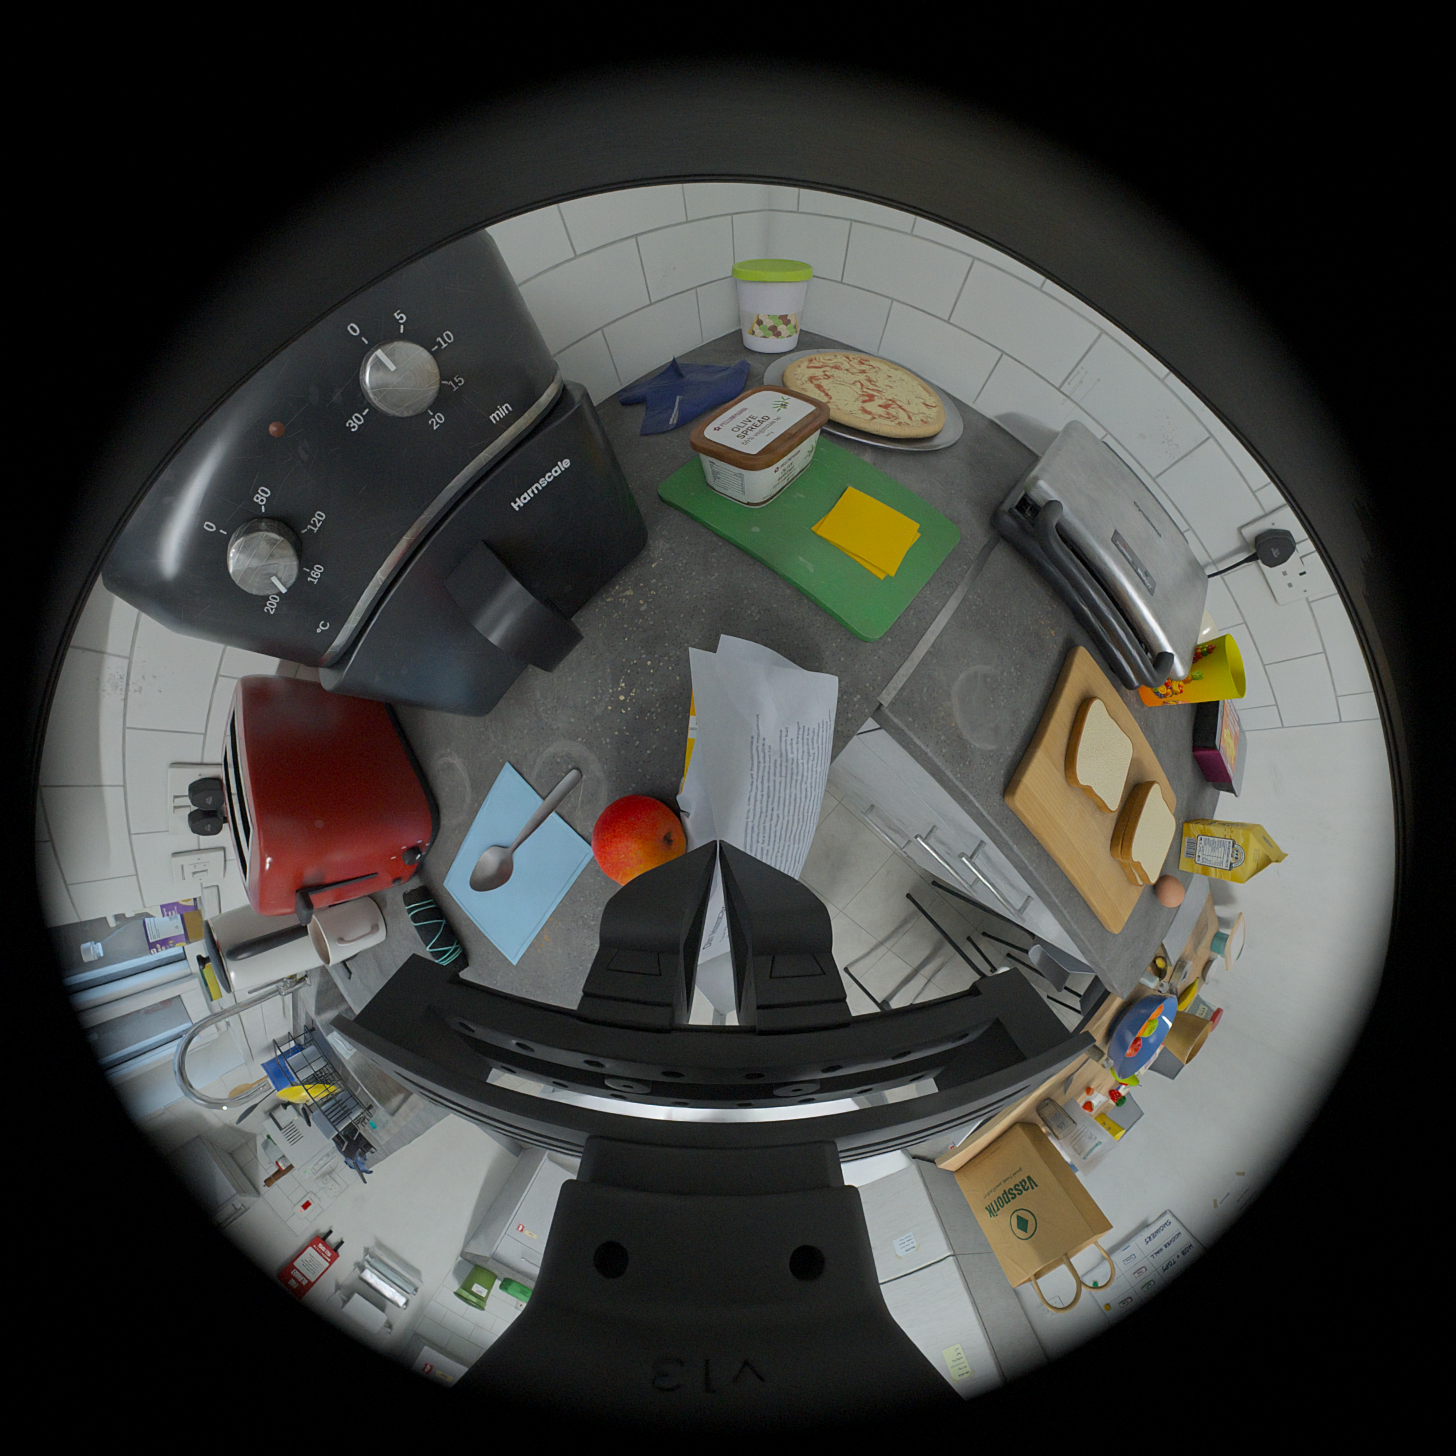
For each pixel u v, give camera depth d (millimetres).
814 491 259
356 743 213
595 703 272
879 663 255
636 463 290
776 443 197
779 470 221
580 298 157
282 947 166
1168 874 198
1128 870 188
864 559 246
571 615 247
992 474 256
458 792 280
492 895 267
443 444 78
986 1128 331
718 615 268
